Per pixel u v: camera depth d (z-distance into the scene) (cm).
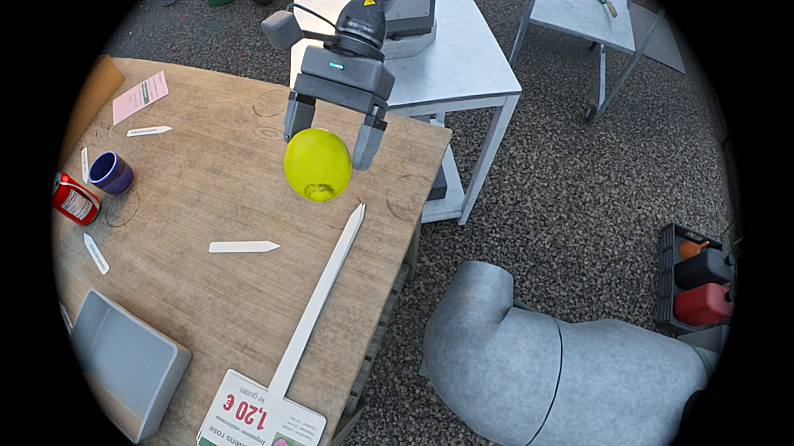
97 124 59.8
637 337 56.5
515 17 206.5
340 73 30.4
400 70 71.4
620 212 140.7
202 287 43.8
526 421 52.5
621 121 164.5
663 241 131.4
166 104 60.4
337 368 39.1
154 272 44.9
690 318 111.1
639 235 135.5
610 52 191.1
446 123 164.9
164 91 62.0
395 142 53.8
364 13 29.1
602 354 55.4
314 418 36.1
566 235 136.6
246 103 59.1
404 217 47.7
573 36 197.7
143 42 215.6
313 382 38.4
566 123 163.8
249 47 199.5
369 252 45.5
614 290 125.5
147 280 44.4
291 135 34.6
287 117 33.9
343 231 46.4
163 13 233.9
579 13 128.4
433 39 75.3
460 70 71.0
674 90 177.0
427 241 137.1
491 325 63.1
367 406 110.7
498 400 54.2
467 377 58.2
